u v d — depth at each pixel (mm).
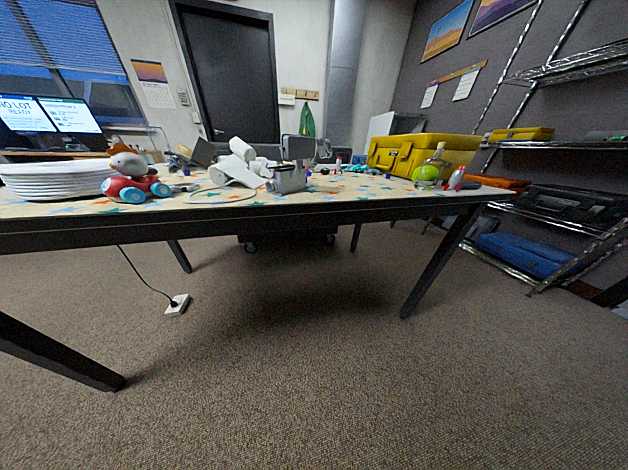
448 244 589
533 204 1013
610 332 837
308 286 1056
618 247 900
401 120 2229
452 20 1575
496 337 799
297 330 804
